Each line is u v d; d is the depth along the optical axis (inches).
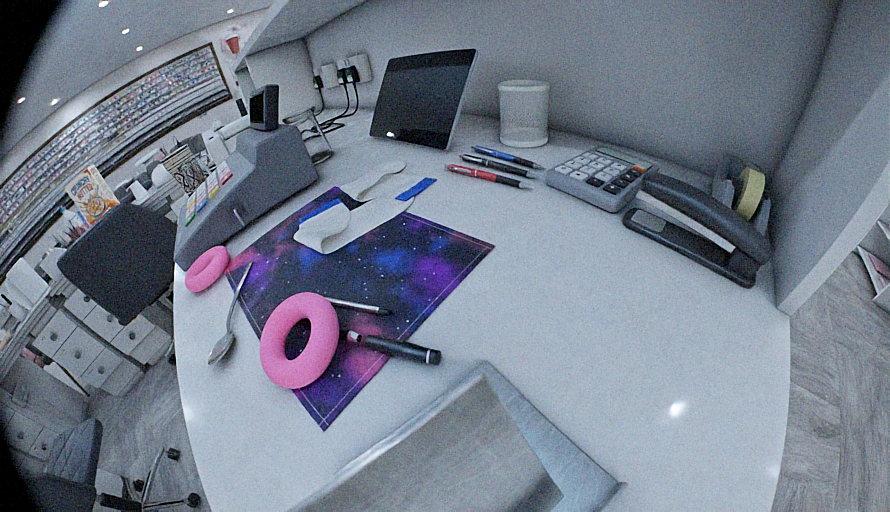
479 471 3.00
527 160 14.08
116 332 25.65
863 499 14.28
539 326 7.57
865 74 3.22
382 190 13.21
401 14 18.43
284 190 13.33
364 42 23.19
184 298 8.84
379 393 6.34
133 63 46.60
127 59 41.38
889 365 26.12
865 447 19.14
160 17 35.00
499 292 8.46
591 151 14.08
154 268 26.28
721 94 10.69
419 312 7.99
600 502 4.36
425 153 16.54
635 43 11.72
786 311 7.02
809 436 24.05
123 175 67.50
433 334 7.53
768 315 7.14
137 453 21.41
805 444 23.51
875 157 3.23
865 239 45.55
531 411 5.82
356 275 9.17
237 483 4.29
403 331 7.55
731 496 4.00
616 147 16.37
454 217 11.29
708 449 4.86
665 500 4.29
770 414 5.05
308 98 34.68
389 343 6.83
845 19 3.55
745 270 7.78
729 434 4.98
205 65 80.80
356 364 6.83
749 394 5.55
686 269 8.77
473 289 8.59
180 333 7.44
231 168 13.08
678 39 10.18
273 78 28.41
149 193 28.41
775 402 5.23
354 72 24.88
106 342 24.23
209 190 11.98
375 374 6.70
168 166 15.23
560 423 5.75
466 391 2.69
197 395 5.78
